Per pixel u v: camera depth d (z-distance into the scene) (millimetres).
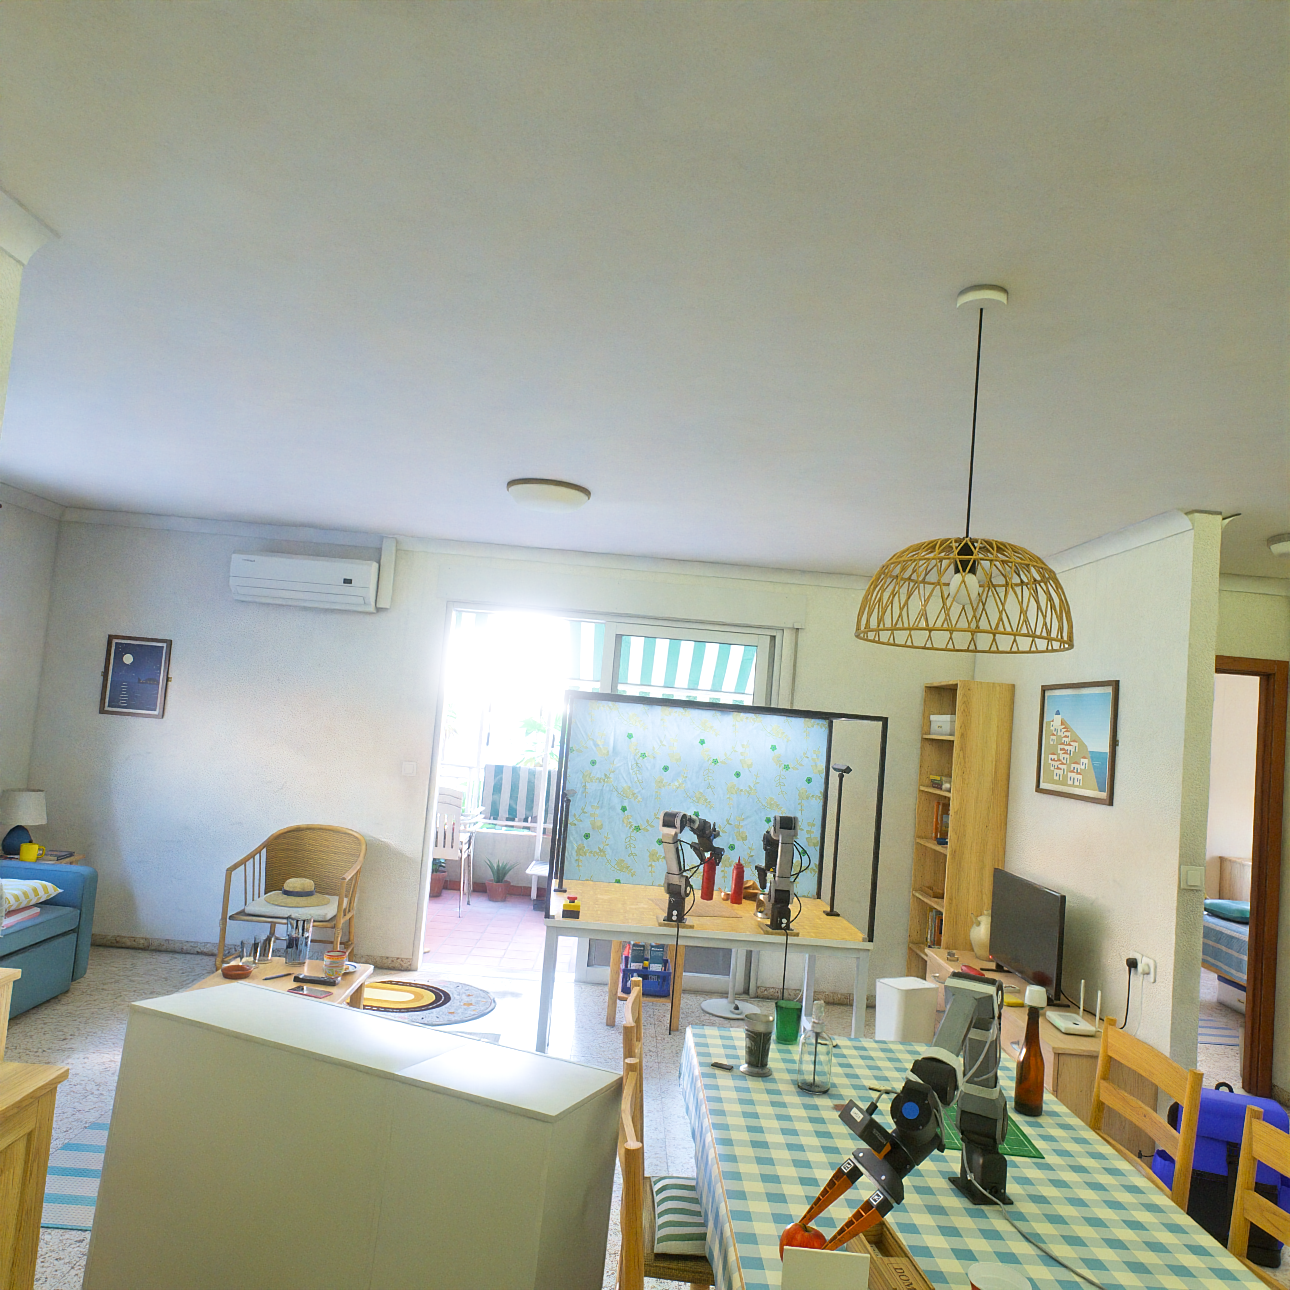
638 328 2357
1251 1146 1828
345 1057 2083
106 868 5580
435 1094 1973
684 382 2706
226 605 5691
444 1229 1919
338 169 1753
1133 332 2149
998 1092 1753
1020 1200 1751
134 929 5562
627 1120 1585
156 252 2160
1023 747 4961
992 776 5103
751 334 2336
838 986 5627
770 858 4081
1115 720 4035
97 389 3247
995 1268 1320
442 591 5710
